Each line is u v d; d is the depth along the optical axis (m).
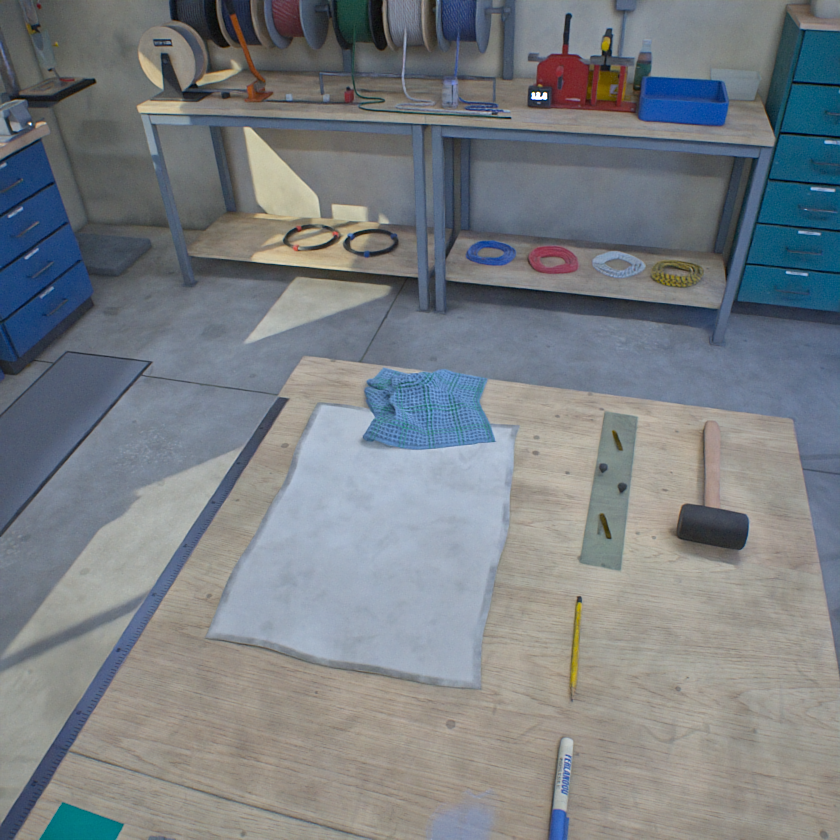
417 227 3.147
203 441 2.744
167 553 2.326
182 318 3.435
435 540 1.166
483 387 1.468
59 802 0.860
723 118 2.634
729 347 3.106
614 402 1.422
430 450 1.331
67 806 0.855
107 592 2.211
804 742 0.888
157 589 1.107
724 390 2.879
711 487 1.190
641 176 3.354
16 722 1.884
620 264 3.357
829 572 2.176
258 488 1.271
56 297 3.236
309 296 3.550
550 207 3.564
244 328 3.347
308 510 1.225
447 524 1.191
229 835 0.829
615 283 3.224
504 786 0.864
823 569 2.186
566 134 2.741
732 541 1.098
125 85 3.716
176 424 2.827
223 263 3.852
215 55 3.498
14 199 2.913
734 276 2.917
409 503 1.231
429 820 0.837
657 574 1.100
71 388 3.026
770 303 3.198
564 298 3.458
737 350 3.087
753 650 0.992
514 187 3.546
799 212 2.918
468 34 2.895
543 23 3.049
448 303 3.452
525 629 1.034
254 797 0.863
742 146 2.602
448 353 3.136
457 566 1.124
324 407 1.435
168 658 1.014
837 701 0.928
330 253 3.533
